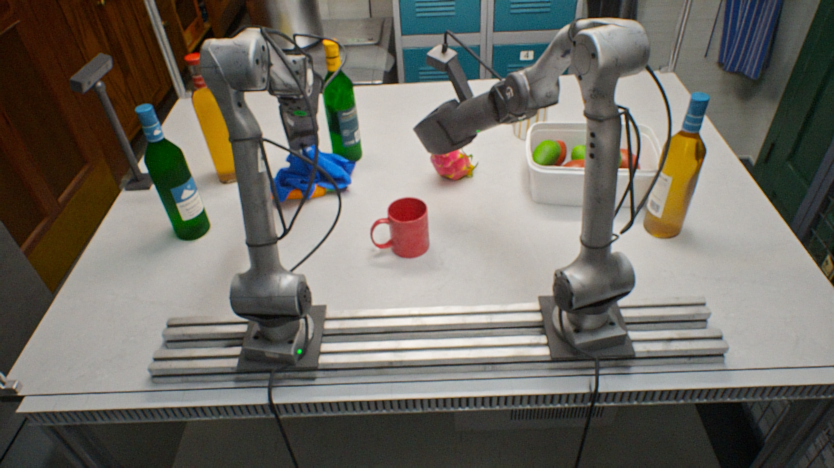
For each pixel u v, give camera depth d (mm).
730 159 1368
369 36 2112
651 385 929
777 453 1163
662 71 1697
